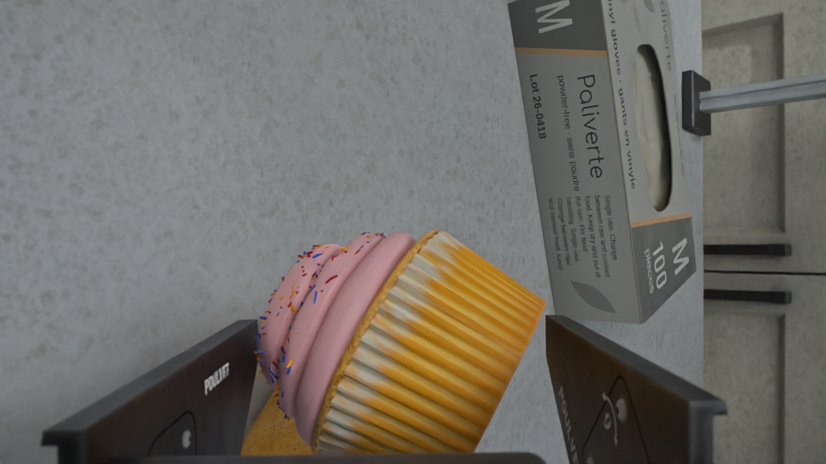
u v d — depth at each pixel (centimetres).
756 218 82.2
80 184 20.0
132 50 21.3
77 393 19.8
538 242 41.2
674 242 42.8
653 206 42.9
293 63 26.4
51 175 19.3
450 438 11.8
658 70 42.8
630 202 37.3
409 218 31.7
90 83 20.2
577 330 12.3
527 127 40.1
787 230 78.5
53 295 19.3
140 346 21.4
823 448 74.9
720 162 85.6
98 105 20.4
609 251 38.7
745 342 82.6
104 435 6.9
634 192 37.7
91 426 6.6
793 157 78.3
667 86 42.2
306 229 26.8
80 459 6.5
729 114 85.0
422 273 12.6
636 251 37.9
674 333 60.2
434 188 33.2
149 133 21.7
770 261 79.7
